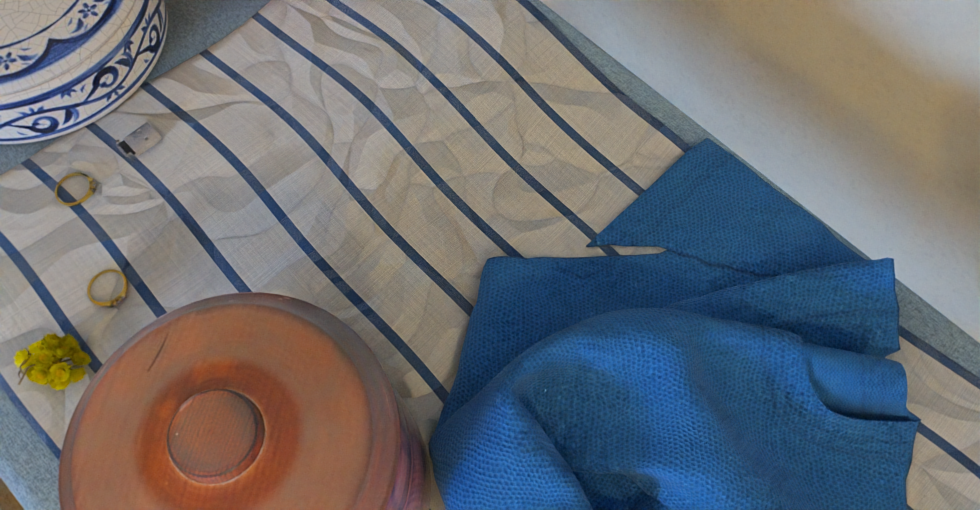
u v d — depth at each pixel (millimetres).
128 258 440
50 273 436
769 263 438
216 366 310
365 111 478
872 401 388
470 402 381
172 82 485
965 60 489
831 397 390
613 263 438
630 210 451
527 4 509
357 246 444
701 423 368
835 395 389
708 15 621
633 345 373
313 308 333
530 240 446
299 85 485
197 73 487
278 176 461
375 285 435
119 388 309
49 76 431
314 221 450
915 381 415
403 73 488
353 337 328
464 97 483
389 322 426
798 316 415
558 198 456
